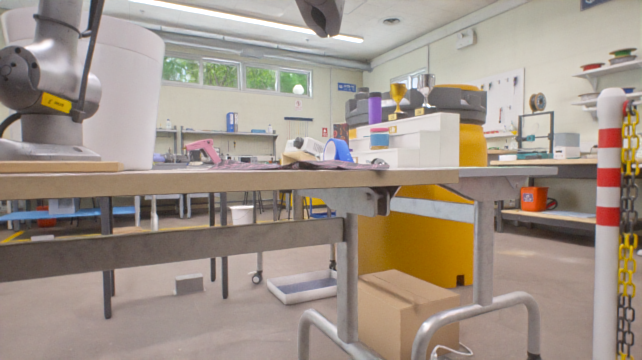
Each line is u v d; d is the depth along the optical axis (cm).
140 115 71.3
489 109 461.8
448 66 522.4
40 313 179.8
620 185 90.5
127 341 150.0
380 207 76.9
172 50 554.2
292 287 207.5
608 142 90.7
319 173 49.4
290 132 649.2
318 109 673.7
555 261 270.3
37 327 163.9
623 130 89.0
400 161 137.2
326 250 311.4
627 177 89.8
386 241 217.8
